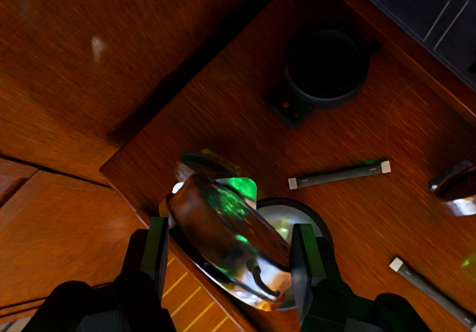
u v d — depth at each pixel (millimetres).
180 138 608
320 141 588
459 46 494
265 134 596
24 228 657
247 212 255
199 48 642
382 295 173
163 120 613
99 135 617
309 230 206
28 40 398
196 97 612
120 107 602
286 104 573
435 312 549
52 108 496
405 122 580
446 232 559
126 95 591
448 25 481
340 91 552
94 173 693
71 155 601
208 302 1468
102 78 523
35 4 375
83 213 777
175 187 273
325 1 609
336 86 586
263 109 601
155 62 583
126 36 497
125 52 518
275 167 590
